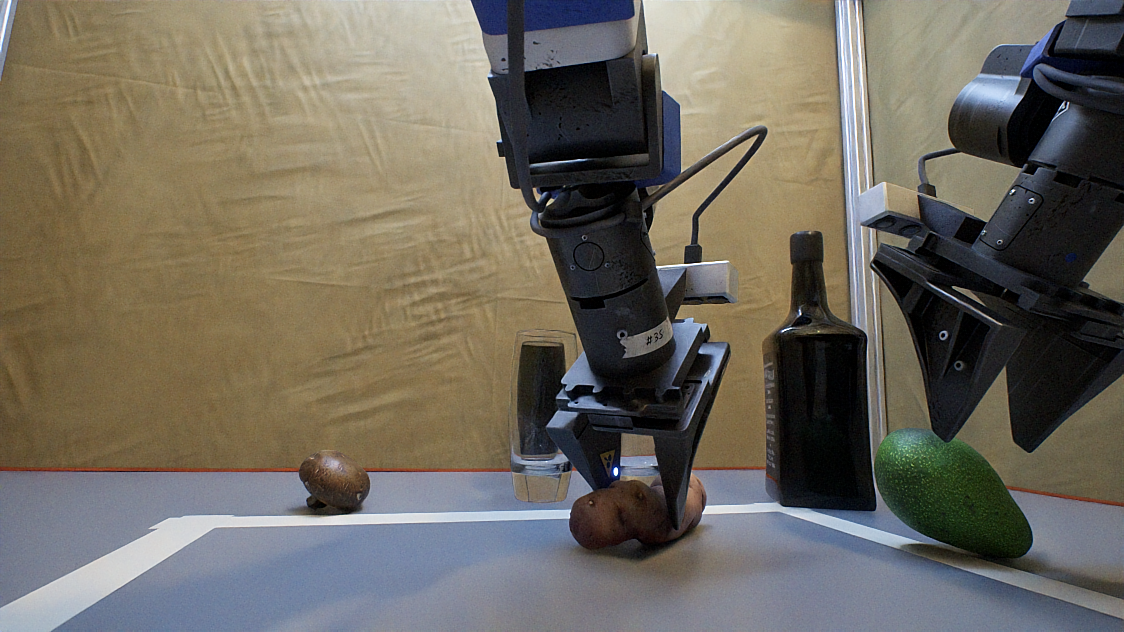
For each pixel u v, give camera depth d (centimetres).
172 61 63.8
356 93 69.3
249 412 60.9
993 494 32.0
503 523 39.5
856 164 86.2
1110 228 28.3
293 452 62.1
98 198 59.6
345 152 68.0
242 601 23.1
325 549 31.4
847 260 87.4
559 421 34.3
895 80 83.7
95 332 58.0
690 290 38.6
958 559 32.9
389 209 68.7
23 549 28.9
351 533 35.2
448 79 72.9
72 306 57.6
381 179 68.9
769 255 83.2
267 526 36.2
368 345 65.9
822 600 25.5
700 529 39.4
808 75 89.9
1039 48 29.6
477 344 68.8
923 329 33.4
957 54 73.9
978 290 32.6
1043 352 33.6
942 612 24.2
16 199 57.9
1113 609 24.7
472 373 68.2
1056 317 28.7
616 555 32.1
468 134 72.4
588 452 34.3
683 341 33.6
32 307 56.8
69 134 59.9
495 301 70.2
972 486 32.0
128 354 58.7
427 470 65.3
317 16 68.9
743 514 45.3
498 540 34.7
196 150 63.3
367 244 67.4
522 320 70.9
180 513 38.9
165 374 59.5
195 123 63.6
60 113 60.0
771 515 45.2
